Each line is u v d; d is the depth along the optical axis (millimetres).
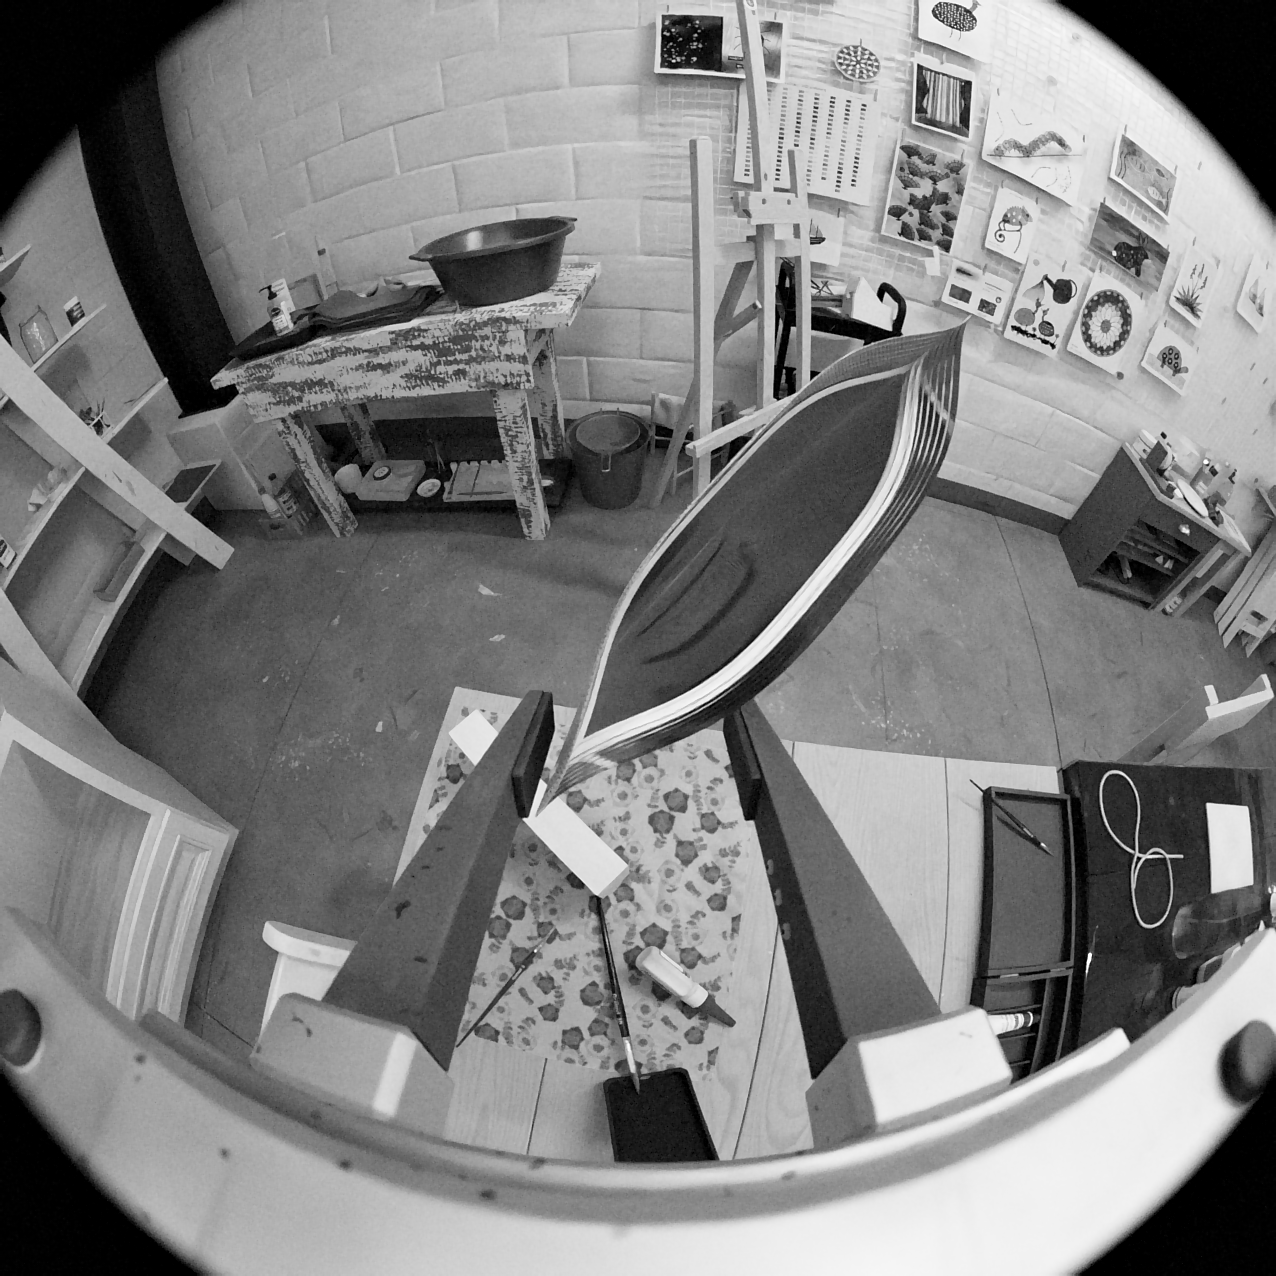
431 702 1332
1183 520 1059
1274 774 362
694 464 1069
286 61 429
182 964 724
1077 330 954
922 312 1174
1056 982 325
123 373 1048
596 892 363
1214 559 1370
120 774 683
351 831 1127
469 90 729
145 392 1045
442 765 490
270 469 1705
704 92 729
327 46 439
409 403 1853
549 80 718
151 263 839
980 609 1500
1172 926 301
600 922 406
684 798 474
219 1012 782
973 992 342
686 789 479
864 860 435
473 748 427
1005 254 866
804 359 1071
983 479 1644
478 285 927
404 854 439
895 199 870
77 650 994
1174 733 450
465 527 1691
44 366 615
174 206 689
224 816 1110
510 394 1157
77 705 926
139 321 999
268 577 1602
